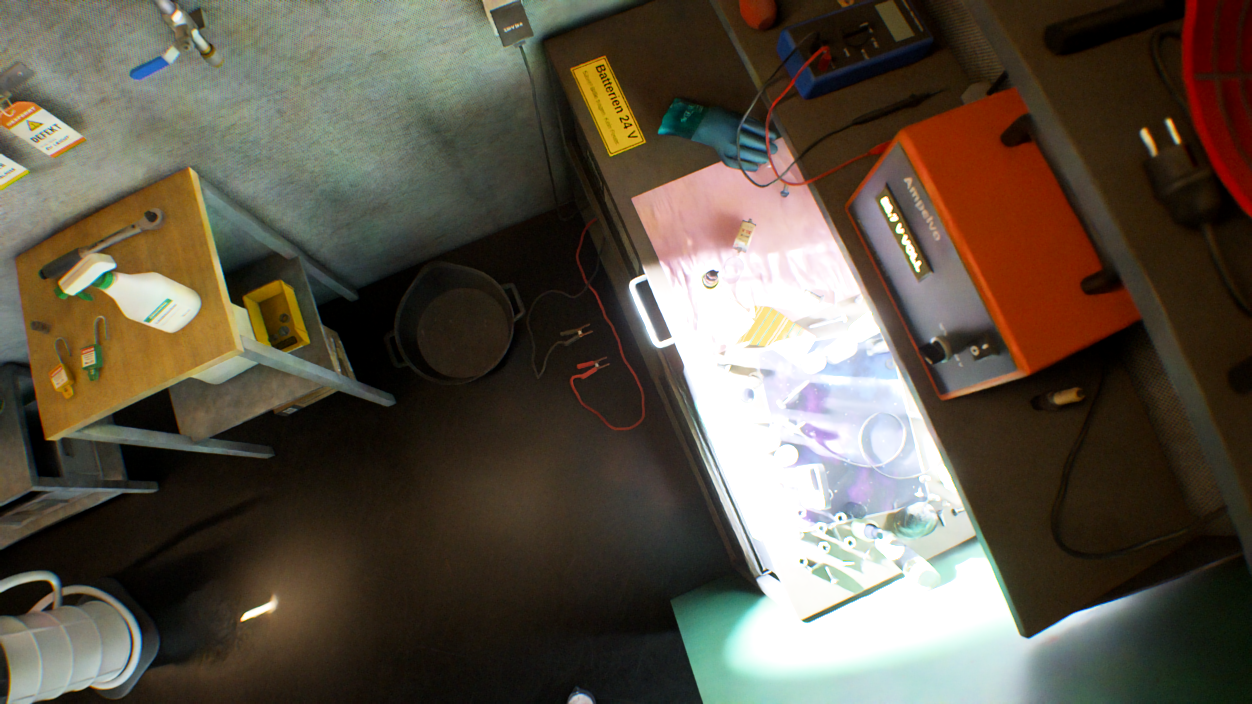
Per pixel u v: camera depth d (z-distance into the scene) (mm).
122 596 1940
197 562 1980
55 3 799
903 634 925
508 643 1941
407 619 1953
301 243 1729
